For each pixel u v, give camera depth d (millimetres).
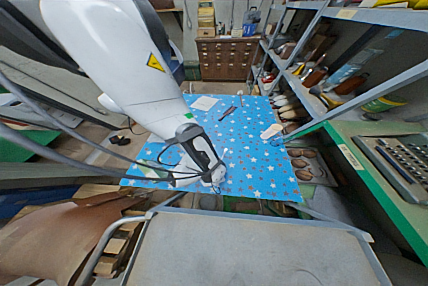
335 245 273
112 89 102
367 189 570
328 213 530
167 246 279
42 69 871
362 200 585
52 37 92
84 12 69
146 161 457
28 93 841
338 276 242
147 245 281
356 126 428
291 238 283
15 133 52
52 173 514
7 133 50
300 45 667
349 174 653
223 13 1638
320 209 542
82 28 72
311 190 611
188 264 259
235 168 534
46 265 312
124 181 507
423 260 223
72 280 270
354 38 692
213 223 306
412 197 253
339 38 787
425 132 306
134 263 262
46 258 319
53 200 789
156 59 105
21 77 785
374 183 302
